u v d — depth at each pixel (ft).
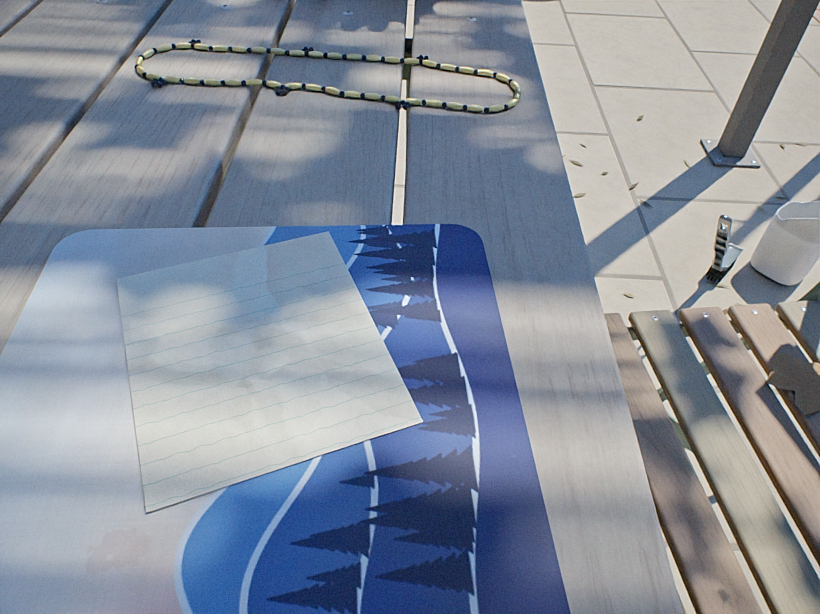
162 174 1.103
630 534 0.674
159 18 1.571
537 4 8.245
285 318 0.857
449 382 0.794
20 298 0.881
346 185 1.101
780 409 1.964
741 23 8.057
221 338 0.827
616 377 0.824
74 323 0.838
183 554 0.630
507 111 1.307
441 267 0.945
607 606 0.621
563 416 0.777
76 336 0.823
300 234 0.986
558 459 0.735
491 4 1.719
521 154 1.194
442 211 1.059
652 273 4.615
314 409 0.755
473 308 0.887
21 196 1.046
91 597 0.598
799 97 6.672
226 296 0.882
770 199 5.338
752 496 1.751
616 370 0.833
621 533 0.674
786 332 2.197
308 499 0.676
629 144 5.880
